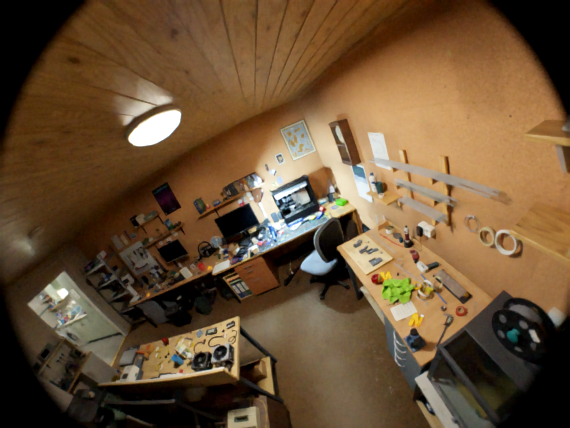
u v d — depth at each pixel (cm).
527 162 38.5
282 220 321.6
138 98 52.5
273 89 149.4
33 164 33.6
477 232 75.3
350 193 255.2
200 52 47.0
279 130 287.7
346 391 132.5
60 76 20.1
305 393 144.3
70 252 265.6
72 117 33.5
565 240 24.6
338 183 286.1
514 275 55.4
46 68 15.9
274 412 111.1
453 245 98.3
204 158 284.5
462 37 38.0
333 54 103.3
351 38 80.3
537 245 30.3
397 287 117.1
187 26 32.1
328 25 58.8
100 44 20.8
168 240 323.2
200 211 296.5
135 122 67.7
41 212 65.7
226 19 35.9
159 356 140.4
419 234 121.4
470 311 77.2
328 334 194.6
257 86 120.0
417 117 85.5
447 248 105.2
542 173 34.1
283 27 51.5
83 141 49.8
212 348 135.0
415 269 123.1
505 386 37.7
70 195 84.3
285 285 290.6
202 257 327.5
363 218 248.6
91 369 171.2
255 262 269.2
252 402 114.4
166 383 101.2
